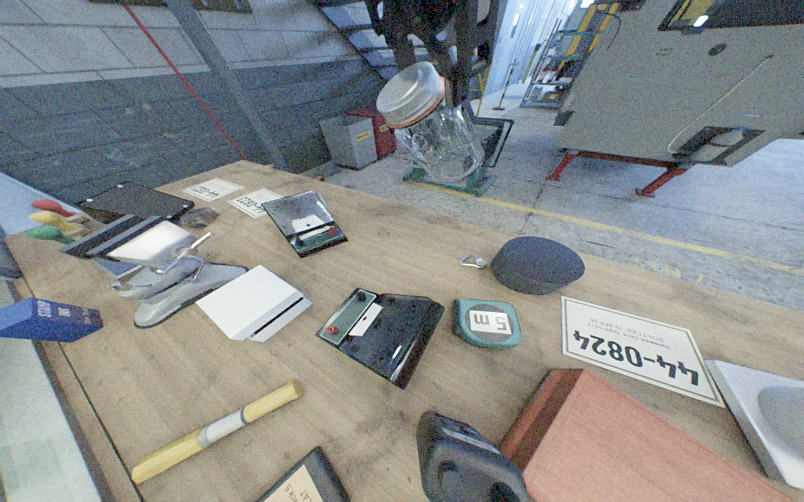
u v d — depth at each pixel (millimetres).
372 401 227
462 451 127
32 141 1146
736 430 201
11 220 603
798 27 1048
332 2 1812
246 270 368
